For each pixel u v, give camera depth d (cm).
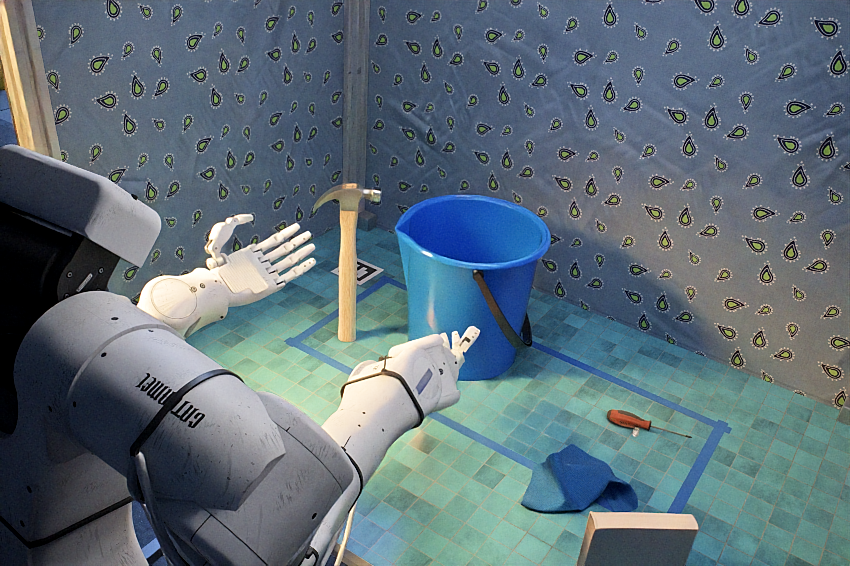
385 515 117.8
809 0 121.7
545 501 121.0
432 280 135.9
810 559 116.0
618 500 123.2
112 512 68.5
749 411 144.1
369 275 175.5
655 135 144.7
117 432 49.0
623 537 95.4
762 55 128.7
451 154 172.9
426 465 127.1
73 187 56.6
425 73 168.1
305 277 173.1
